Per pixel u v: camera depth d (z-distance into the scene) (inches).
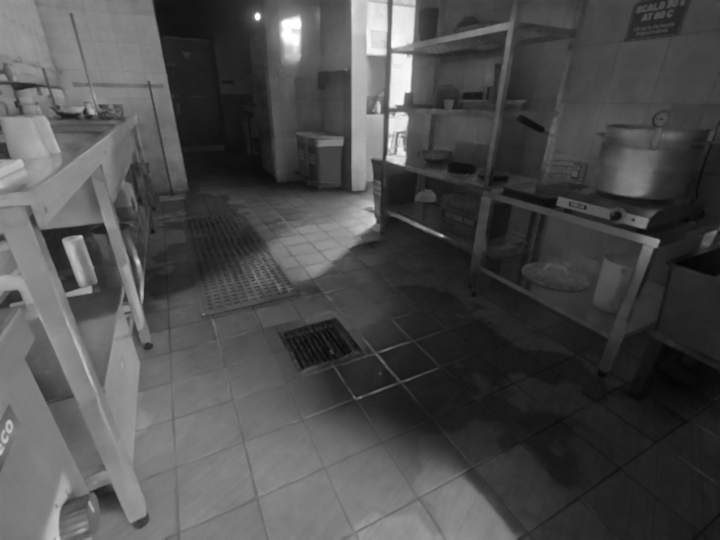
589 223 53.14
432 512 37.75
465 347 63.18
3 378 9.44
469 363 59.34
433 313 73.19
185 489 39.71
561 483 40.75
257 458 43.24
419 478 41.13
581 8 66.06
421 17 106.52
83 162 36.20
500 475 41.55
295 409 50.11
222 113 286.28
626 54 62.47
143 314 59.24
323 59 172.18
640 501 39.00
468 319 71.31
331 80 168.61
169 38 257.22
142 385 54.10
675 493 39.82
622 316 51.88
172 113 155.58
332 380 55.44
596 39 66.20
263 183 185.58
